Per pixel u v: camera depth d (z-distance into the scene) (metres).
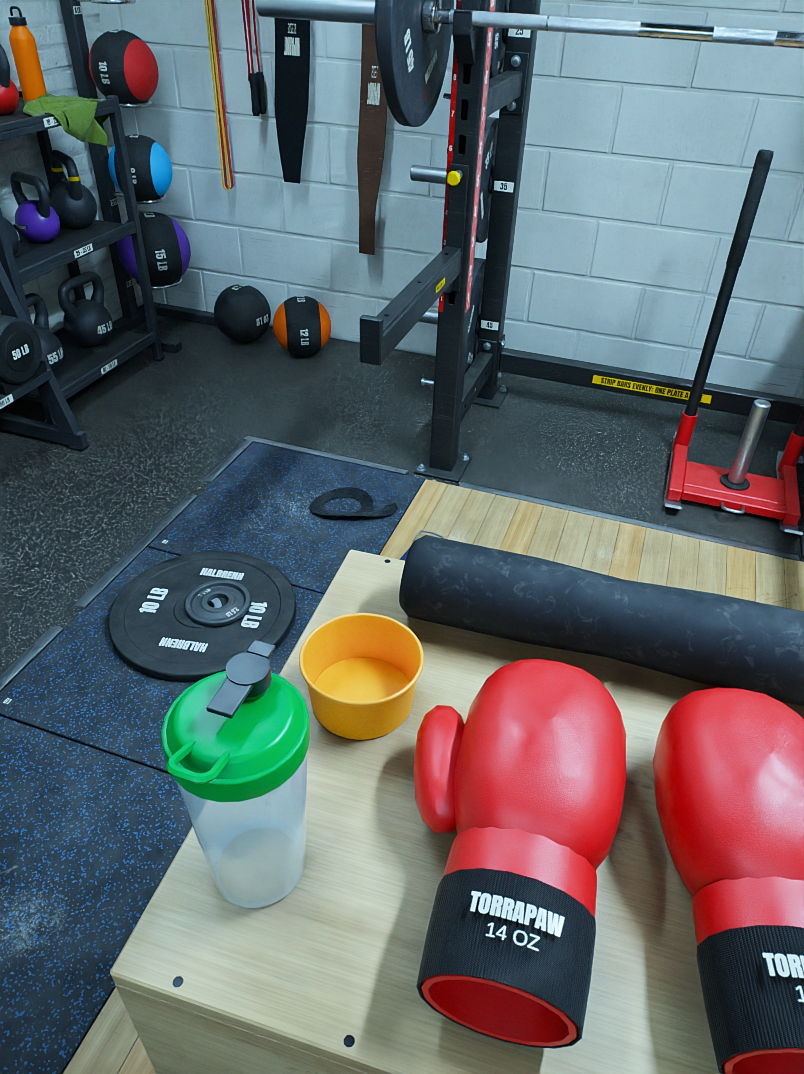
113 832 1.454
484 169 2.367
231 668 0.502
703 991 0.514
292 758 0.488
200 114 2.927
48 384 2.395
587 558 2.152
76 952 1.282
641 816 0.658
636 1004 0.541
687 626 0.731
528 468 2.530
